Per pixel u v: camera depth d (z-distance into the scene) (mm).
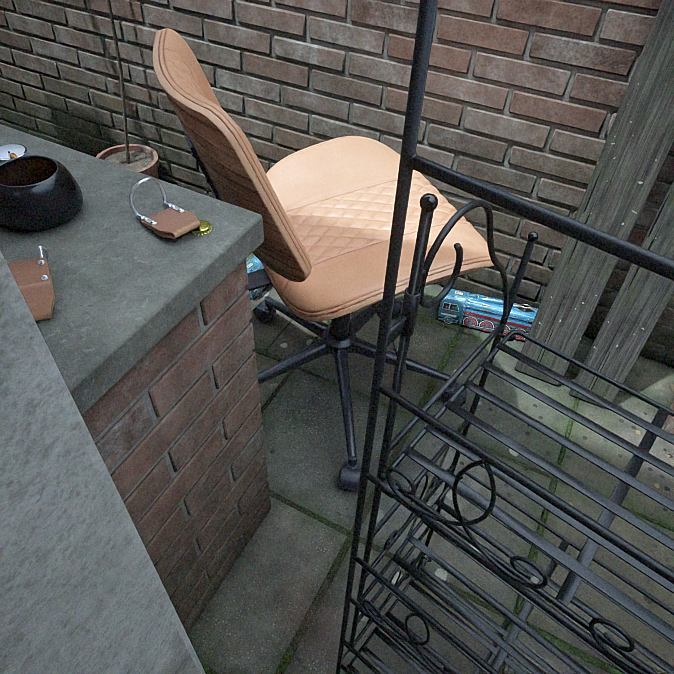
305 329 1868
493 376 1754
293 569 1325
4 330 265
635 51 1325
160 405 785
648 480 1521
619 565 1358
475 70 1515
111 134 2351
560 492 1486
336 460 1530
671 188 1329
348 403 1489
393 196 1378
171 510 930
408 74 1608
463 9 1437
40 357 290
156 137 2239
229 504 1153
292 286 1214
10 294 261
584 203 1462
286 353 1792
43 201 743
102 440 699
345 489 1471
